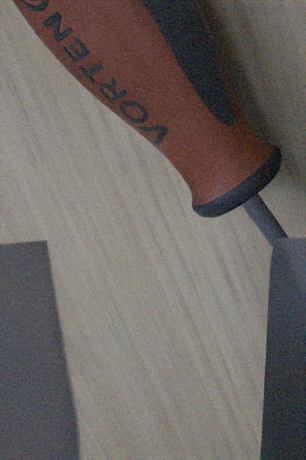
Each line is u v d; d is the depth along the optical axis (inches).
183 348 9.81
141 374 10.54
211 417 10.25
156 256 9.21
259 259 8.42
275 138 7.54
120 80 6.66
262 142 7.11
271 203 7.96
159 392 10.54
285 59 7.05
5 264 2.05
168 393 10.45
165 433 10.96
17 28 8.50
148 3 6.47
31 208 9.93
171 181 8.50
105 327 10.41
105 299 10.11
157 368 10.29
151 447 11.33
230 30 7.18
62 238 9.92
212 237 8.61
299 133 7.37
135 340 10.22
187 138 6.86
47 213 9.82
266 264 8.41
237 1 6.99
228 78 7.46
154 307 9.70
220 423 10.21
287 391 2.12
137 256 9.38
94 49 6.58
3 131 9.47
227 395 9.85
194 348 9.71
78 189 9.31
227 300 8.99
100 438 11.91
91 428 11.89
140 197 8.86
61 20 6.55
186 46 6.64
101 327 10.45
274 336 2.31
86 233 9.64
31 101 8.96
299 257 2.07
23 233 10.28
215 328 9.33
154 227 8.99
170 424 10.79
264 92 7.34
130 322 10.09
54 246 10.09
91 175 9.08
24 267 2.02
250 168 6.92
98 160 8.90
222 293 8.97
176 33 6.59
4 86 9.06
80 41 6.58
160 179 8.56
